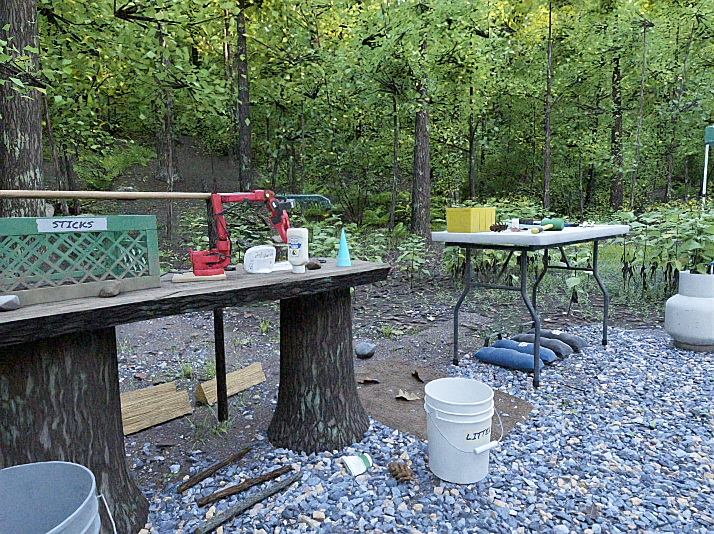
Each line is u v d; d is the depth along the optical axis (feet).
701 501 4.359
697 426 5.851
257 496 4.431
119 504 3.948
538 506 4.328
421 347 9.398
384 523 4.152
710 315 8.486
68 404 3.609
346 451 5.358
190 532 4.072
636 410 6.322
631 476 4.782
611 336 9.980
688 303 8.694
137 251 4.356
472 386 5.164
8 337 3.095
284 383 5.673
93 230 3.697
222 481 4.821
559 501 4.401
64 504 3.032
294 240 4.871
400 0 30.985
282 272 4.986
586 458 5.100
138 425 6.020
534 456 5.194
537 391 7.023
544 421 6.032
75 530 2.507
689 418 6.054
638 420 5.993
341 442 5.470
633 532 3.954
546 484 4.672
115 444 4.003
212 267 4.688
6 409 3.484
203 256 4.604
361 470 4.934
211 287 4.068
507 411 6.318
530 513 4.247
